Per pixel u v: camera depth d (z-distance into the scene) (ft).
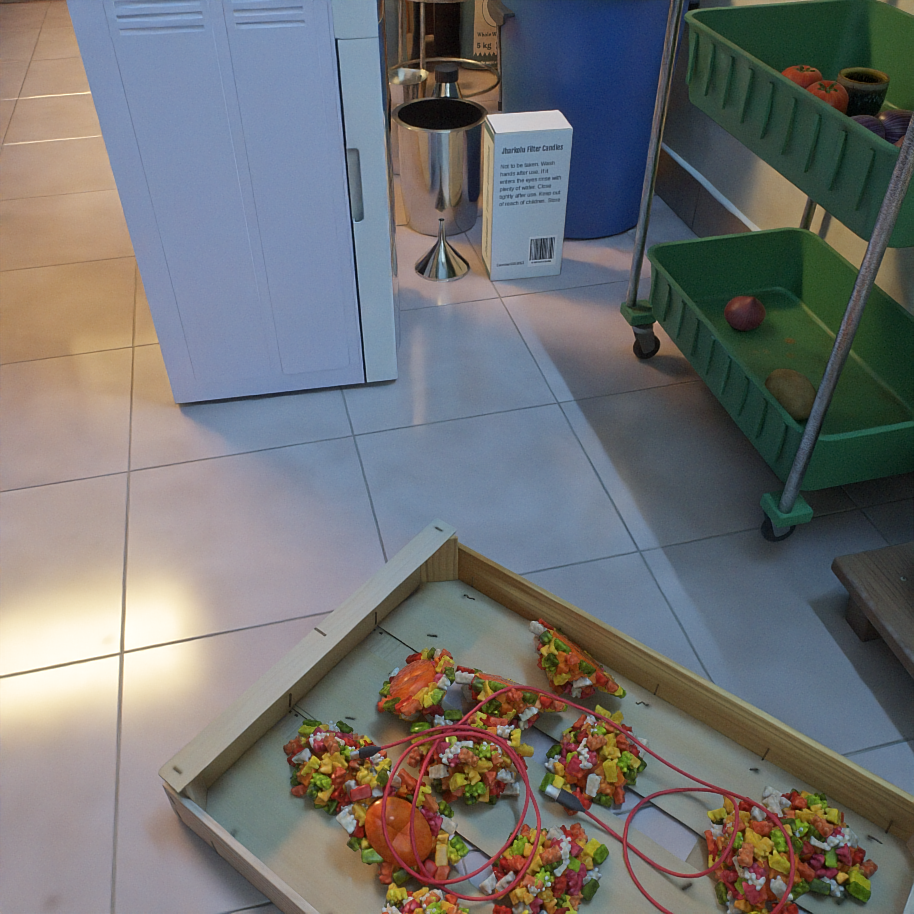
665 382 4.424
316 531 3.647
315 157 3.574
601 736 2.741
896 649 2.936
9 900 2.545
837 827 2.560
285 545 3.588
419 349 4.638
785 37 3.684
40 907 2.531
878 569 3.151
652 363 4.547
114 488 3.838
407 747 2.889
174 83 3.290
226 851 2.541
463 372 4.484
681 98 5.535
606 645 3.065
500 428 4.150
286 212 3.705
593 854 2.577
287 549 3.571
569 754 2.788
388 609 3.287
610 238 5.562
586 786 2.722
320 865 2.601
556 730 2.938
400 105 5.382
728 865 2.493
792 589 3.420
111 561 3.521
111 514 3.719
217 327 4.002
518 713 2.833
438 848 2.535
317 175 3.625
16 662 3.159
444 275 5.143
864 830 2.684
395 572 3.129
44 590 3.409
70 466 3.944
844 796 2.723
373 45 3.333
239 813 2.720
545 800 2.753
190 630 3.267
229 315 3.973
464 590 3.386
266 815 2.715
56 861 2.629
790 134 2.995
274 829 2.682
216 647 3.210
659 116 3.794
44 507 3.749
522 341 4.695
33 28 8.855
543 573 3.479
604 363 4.546
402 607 3.322
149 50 3.201
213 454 4.008
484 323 4.826
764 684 3.097
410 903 2.366
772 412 3.370
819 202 2.933
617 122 5.021
